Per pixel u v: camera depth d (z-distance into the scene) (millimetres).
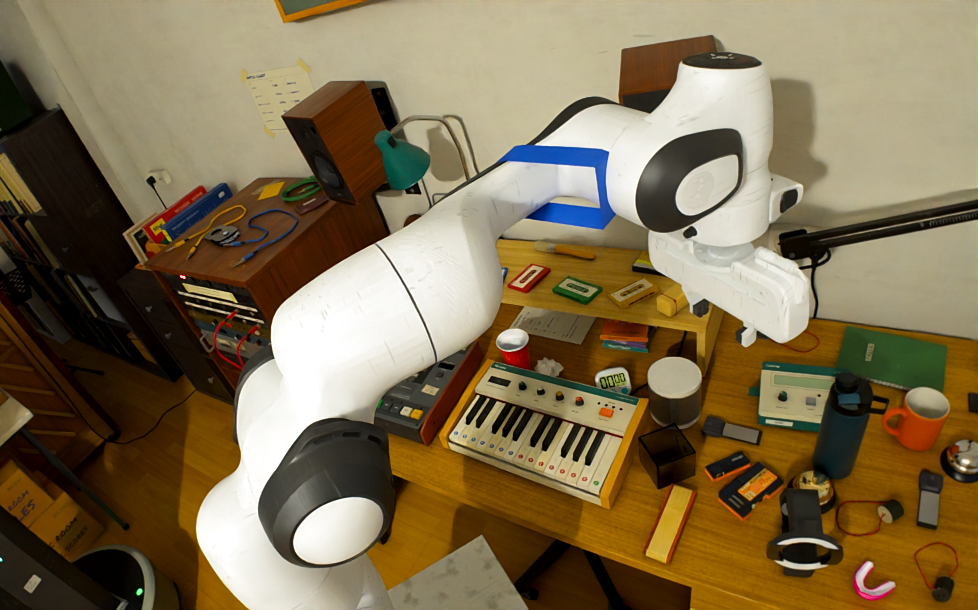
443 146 1563
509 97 1355
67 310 3602
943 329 1108
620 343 1359
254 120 1935
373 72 1527
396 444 1345
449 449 1286
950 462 870
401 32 1397
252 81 1808
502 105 1380
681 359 1138
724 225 528
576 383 1244
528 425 1214
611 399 1181
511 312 1603
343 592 533
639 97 905
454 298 410
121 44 2066
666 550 941
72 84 2337
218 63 1842
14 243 3275
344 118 1394
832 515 906
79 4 2045
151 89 2151
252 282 1472
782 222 1182
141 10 1873
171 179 2520
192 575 2090
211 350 1930
